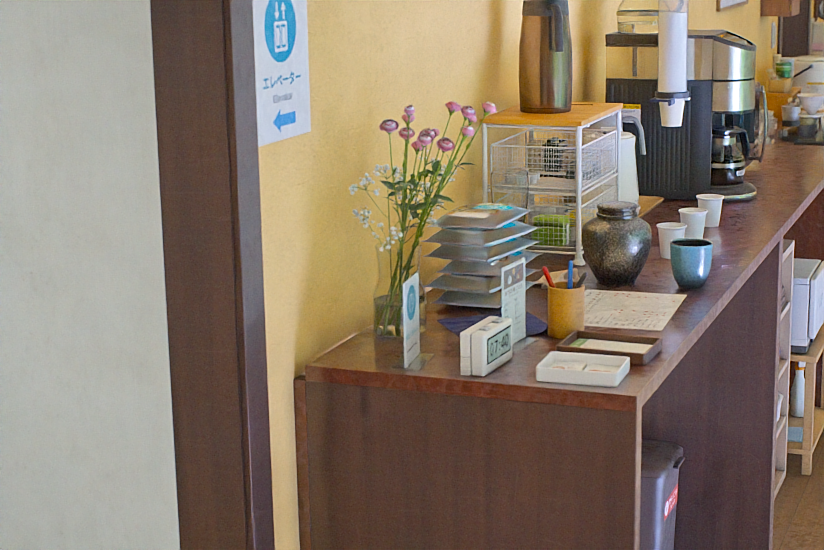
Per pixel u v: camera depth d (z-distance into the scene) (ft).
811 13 28.629
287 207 8.912
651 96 14.062
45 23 9.101
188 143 8.288
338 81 9.450
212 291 8.426
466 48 11.514
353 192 9.164
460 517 8.903
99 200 9.219
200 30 8.121
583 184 11.803
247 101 8.281
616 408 8.413
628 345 9.253
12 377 9.734
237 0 8.105
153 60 8.277
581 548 8.664
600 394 8.430
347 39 9.533
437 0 10.903
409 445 8.927
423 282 10.997
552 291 9.499
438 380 8.772
